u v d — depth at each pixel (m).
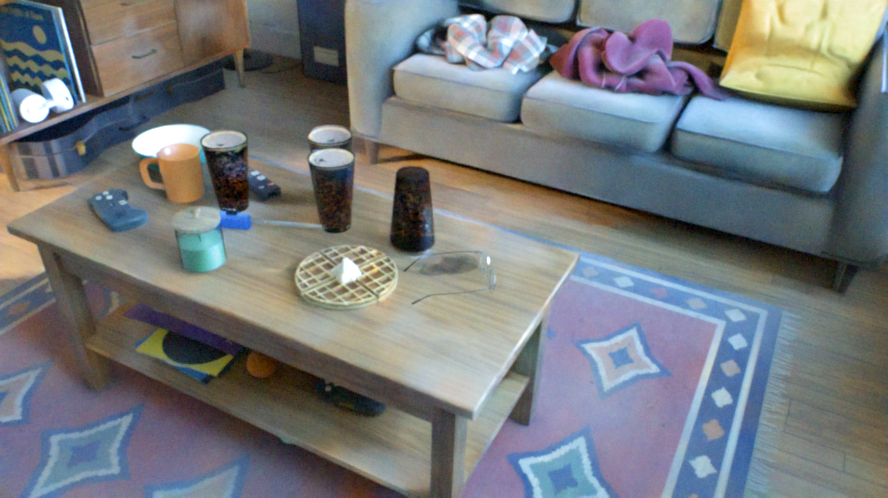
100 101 2.474
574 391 1.640
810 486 1.442
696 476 1.448
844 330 1.861
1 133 2.232
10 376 1.629
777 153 1.874
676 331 1.830
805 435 1.555
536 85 2.172
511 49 2.297
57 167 2.392
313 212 1.442
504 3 2.512
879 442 1.544
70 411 1.546
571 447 1.502
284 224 1.364
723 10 2.226
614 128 2.041
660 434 1.539
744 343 1.798
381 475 1.253
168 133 1.616
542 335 1.418
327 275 1.241
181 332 1.478
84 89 2.511
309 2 3.075
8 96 2.227
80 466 1.426
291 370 1.466
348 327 1.147
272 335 1.141
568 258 1.330
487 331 1.148
